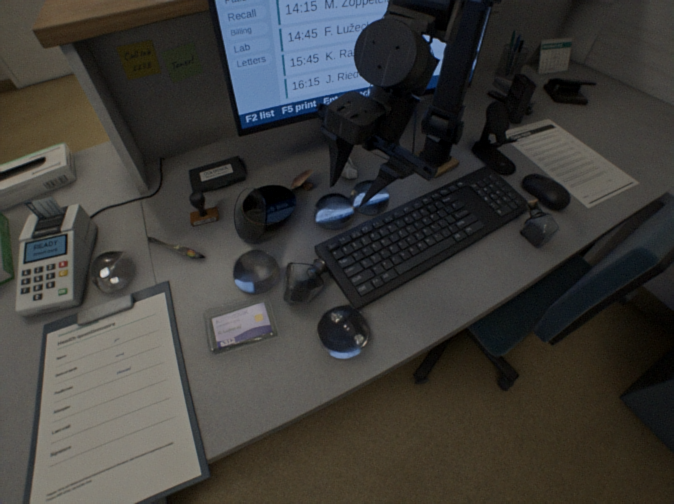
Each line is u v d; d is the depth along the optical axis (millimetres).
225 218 662
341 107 322
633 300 1306
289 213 620
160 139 790
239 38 492
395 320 521
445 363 1189
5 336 500
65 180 736
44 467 383
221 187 716
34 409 429
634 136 848
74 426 414
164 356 481
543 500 901
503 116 714
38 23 440
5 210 692
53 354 478
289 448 1020
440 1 300
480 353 1207
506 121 719
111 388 448
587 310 519
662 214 509
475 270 576
